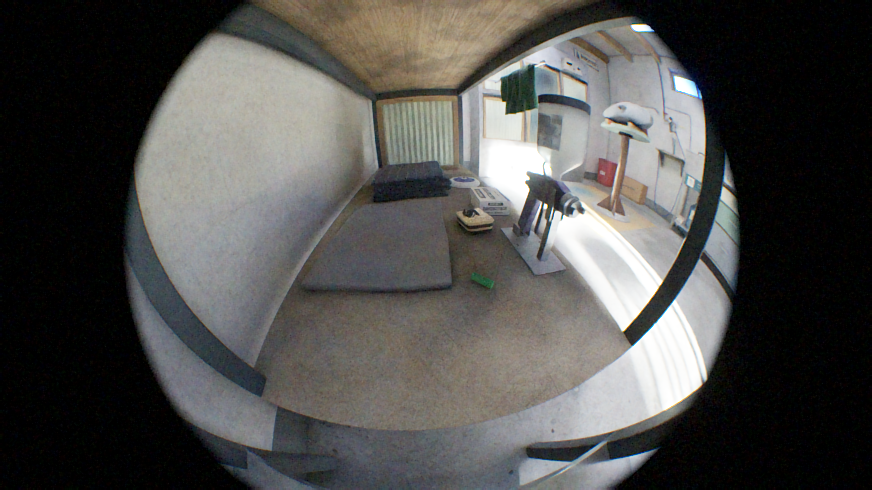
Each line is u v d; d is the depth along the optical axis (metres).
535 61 0.387
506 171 1.944
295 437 0.169
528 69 0.485
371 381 0.188
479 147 1.785
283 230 0.358
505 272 0.351
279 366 0.179
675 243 0.690
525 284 0.319
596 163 2.194
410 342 0.240
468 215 0.466
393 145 1.058
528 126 1.660
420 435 0.258
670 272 0.106
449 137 1.062
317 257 0.419
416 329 0.259
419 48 0.430
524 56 0.341
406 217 0.539
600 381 0.269
